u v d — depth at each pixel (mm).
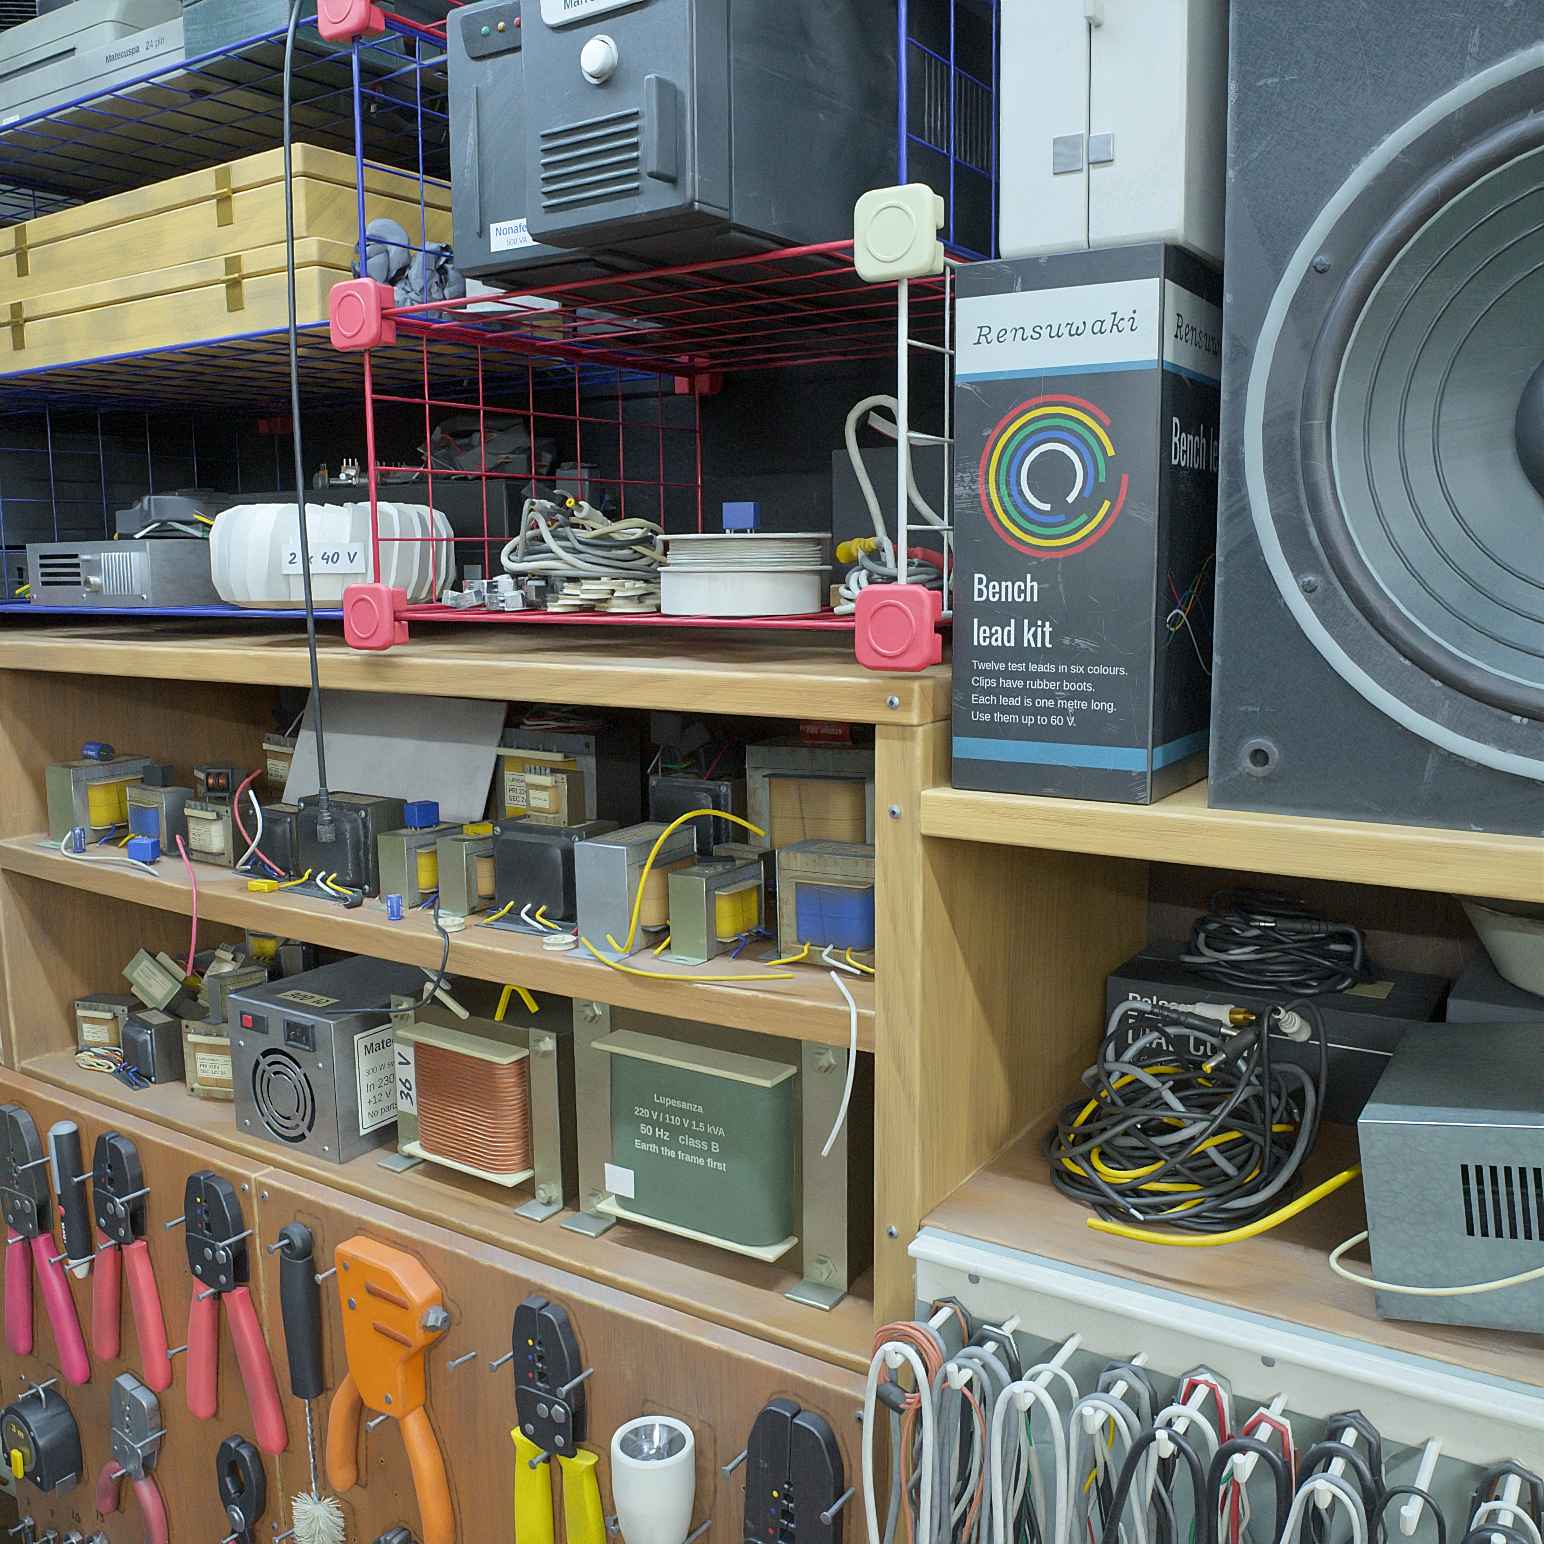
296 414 869
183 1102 1119
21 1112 1155
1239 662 613
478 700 1207
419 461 1336
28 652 1097
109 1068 1185
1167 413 617
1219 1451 564
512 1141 937
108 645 1039
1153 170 605
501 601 884
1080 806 640
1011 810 659
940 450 881
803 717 713
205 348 975
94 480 1333
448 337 903
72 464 1314
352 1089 1007
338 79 957
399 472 1240
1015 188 640
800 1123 824
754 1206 819
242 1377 1014
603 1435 837
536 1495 855
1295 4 564
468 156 744
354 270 889
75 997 1245
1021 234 642
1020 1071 819
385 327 840
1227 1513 594
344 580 953
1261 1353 588
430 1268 903
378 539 868
